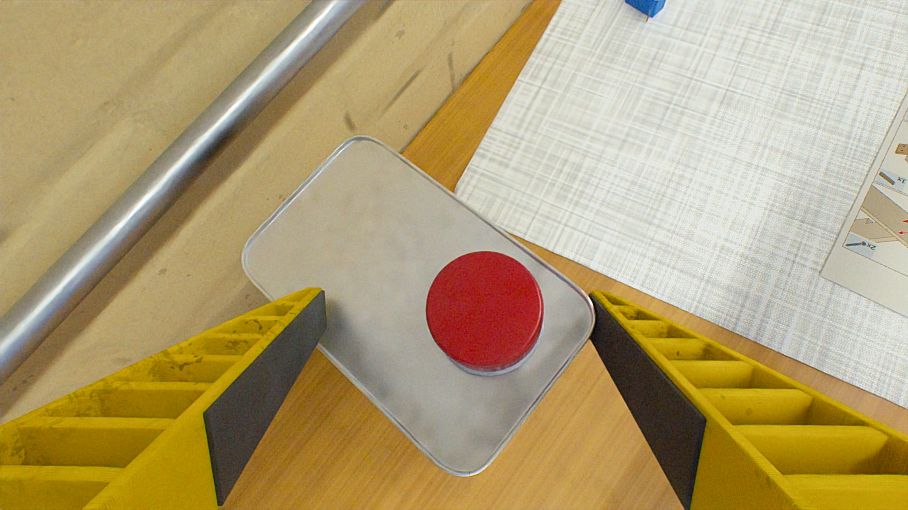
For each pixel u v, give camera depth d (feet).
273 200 0.988
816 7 1.226
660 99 1.204
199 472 0.249
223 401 0.268
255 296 1.130
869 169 1.072
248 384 0.300
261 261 0.515
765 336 0.990
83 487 0.198
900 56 1.149
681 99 1.195
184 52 0.665
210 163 0.704
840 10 1.214
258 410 0.316
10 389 0.746
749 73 1.192
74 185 0.648
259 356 0.321
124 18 0.582
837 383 0.947
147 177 0.663
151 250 0.812
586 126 1.209
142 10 0.593
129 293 0.827
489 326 0.394
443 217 0.501
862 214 1.039
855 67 1.157
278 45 0.709
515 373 0.439
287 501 1.022
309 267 0.504
